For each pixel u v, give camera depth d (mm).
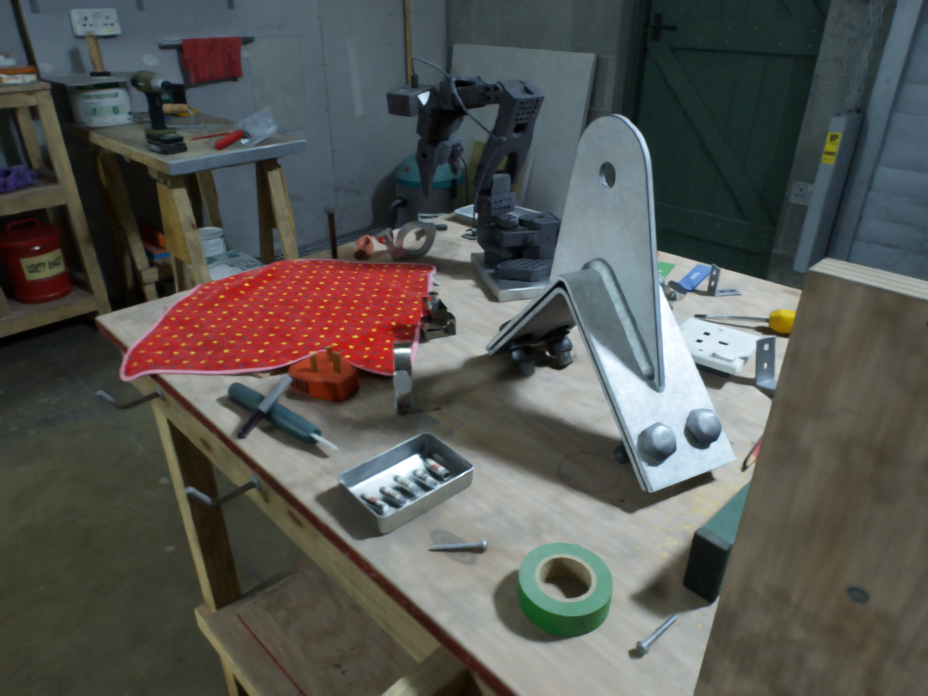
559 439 602
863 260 2387
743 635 312
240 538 1581
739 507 451
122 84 2335
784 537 278
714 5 2693
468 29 3432
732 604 311
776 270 2701
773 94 2646
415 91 976
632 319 549
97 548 1553
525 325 640
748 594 302
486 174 856
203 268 2100
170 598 1425
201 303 846
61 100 2411
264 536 1587
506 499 531
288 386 620
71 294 2431
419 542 490
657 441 514
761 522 284
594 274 565
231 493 608
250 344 749
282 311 826
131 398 2123
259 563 1512
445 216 1193
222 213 2996
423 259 1003
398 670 926
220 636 995
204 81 2672
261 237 2385
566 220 609
